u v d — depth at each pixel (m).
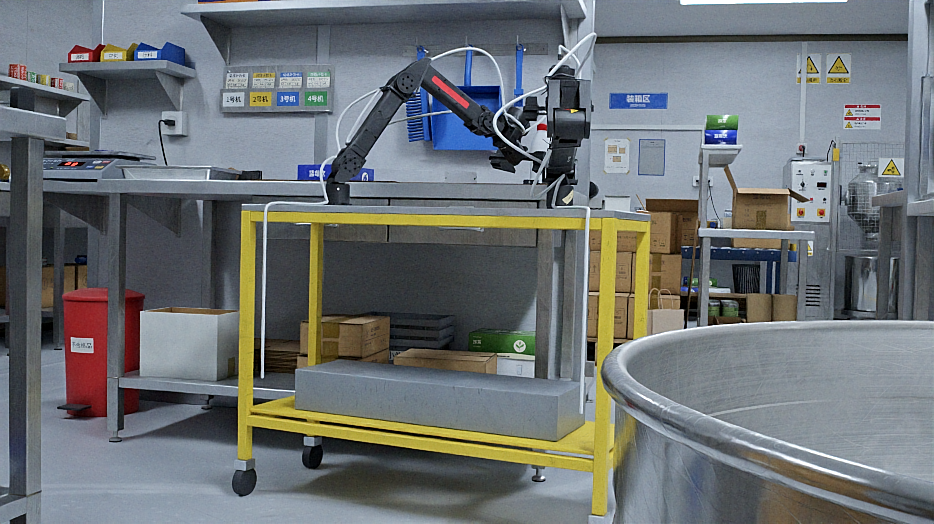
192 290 3.379
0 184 4.298
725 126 4.555
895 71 7.456
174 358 2.773
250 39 3.300
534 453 1.952
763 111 7.701
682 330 0.603
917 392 0.722
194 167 2.719
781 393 0.683
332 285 3.254
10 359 1.536
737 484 0.296
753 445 0.279
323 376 2.225
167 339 2.775
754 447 0.278
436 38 3.145
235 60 3.315
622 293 4.913
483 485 2.425
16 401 1.536
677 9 6.896
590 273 4.973
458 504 2.249
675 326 4.446
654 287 4.899
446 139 3.081
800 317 4.504
